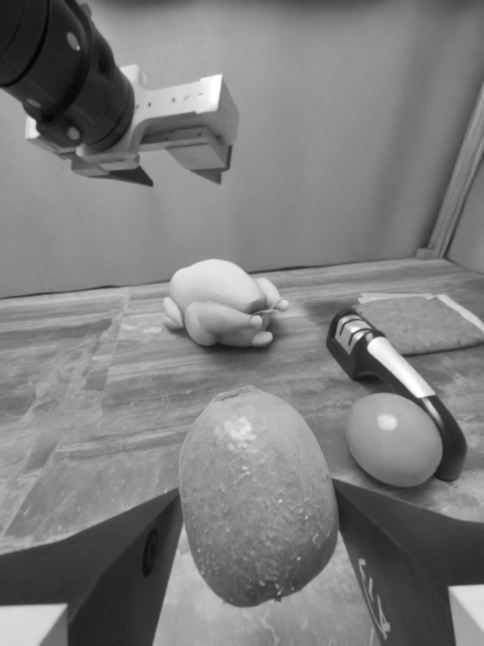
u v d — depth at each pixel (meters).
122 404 0.315
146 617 0.054
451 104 0.524
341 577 0.175
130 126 0.175
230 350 0.394
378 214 0.627
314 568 0.063
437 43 0.474
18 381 0.360
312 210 0.610
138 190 0.532
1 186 0.505
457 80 0.505
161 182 0.539
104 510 0.218
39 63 0.125
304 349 0.386
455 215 0.611
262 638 0.154
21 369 0.383
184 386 0.335
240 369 0.357
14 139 0.464
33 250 0.573
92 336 0.448
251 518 0.060
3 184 0.503
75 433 0.284
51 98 0.140
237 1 0.412
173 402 0.313
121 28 0.414
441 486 0.219
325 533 0.064
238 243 0.618
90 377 0.359
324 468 0.074
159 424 0.288
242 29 0.430
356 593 0.168
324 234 0.640
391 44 0.462
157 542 0.061
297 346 0.393
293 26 0.440
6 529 0.210
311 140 0.535
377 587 0.052
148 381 0.346
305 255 0.669
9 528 0.210
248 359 0.374
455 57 0.487
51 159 0.491
